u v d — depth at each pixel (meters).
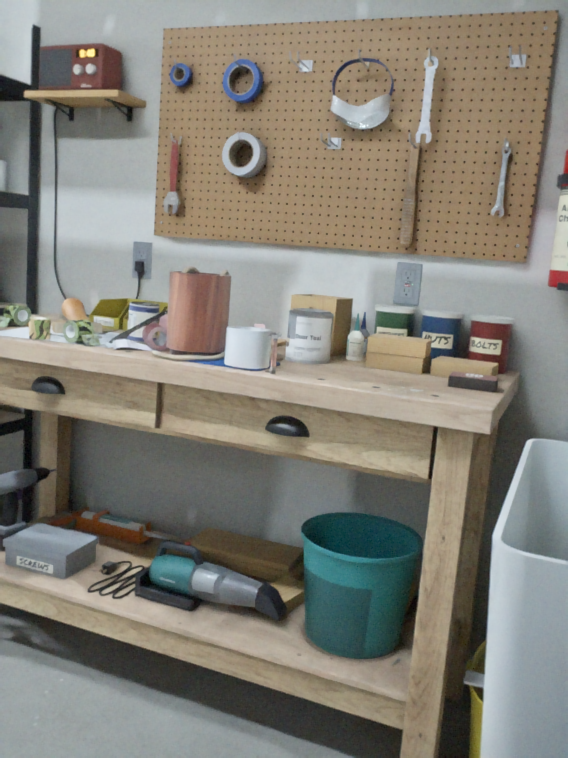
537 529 1.284
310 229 2.055
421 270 1.968
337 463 1.566
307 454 1.574
